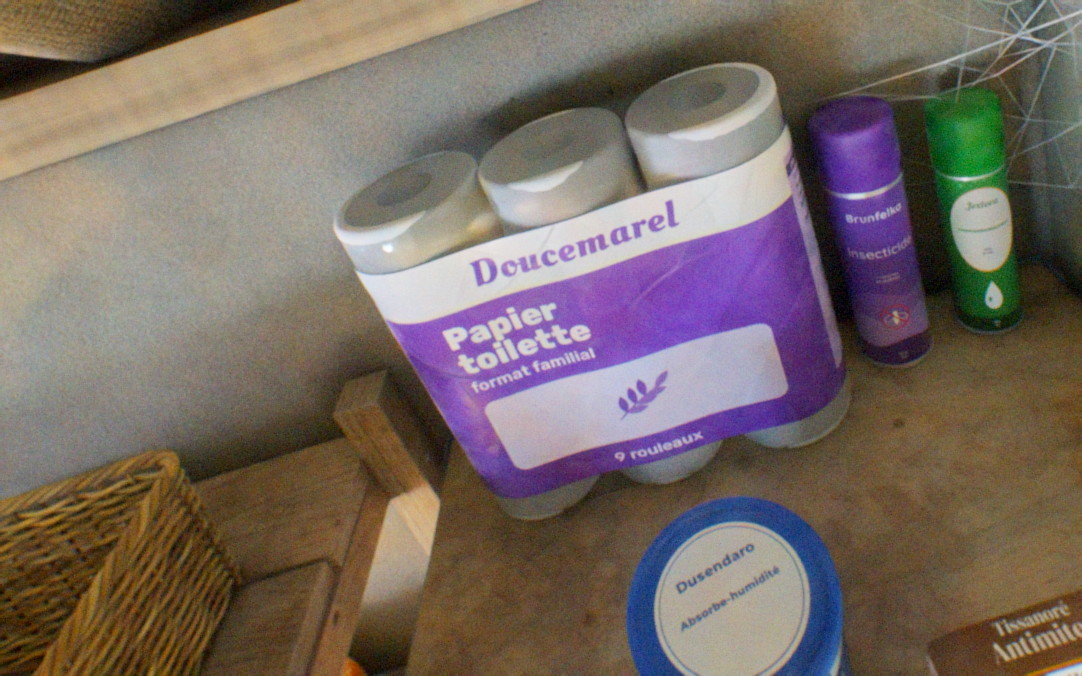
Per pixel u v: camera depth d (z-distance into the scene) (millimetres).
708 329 527
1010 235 586
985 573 464
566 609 528
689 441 571
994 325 619
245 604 566
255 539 620
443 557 599
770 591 388
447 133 587
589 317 513
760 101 472
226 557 570
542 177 470
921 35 585
